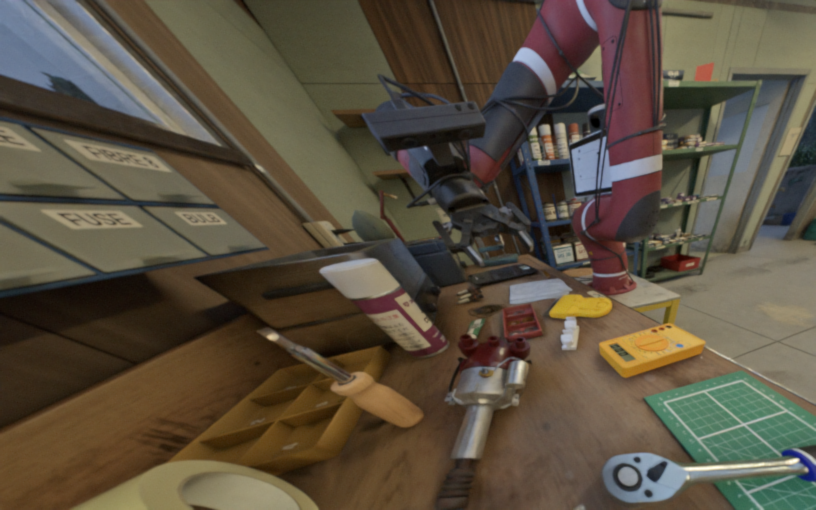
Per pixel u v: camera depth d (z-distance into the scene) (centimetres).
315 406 30.0
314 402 30.5
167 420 24.3
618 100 37.3
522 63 39.6
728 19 157.1
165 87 43.5
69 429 19.2
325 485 20.8
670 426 21.6
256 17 100.1
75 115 28.9
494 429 23.9
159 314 28.9
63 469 18.3
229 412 27.5
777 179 263.8
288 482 21.4
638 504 14.3
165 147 39.1
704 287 231.9
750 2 155.4
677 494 14.7
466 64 129.2
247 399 29.6
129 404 22.6
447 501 16.5
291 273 30.3
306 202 70.5
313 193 76.9
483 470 20.3
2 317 19.8
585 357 33.0
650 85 35.9
